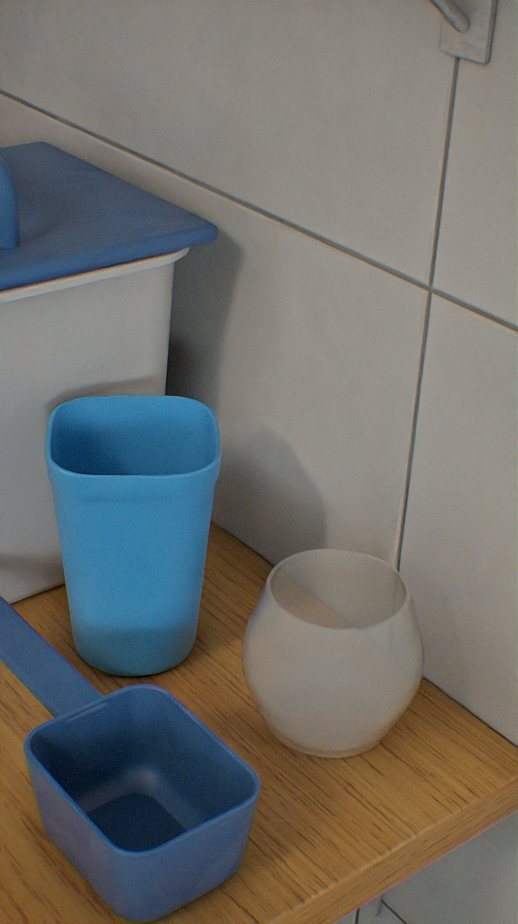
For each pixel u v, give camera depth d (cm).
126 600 49.3
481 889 54.1
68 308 50.1
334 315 51.0
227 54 51.6
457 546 49.1
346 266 49.6
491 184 42.7
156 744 46.3
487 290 44.1
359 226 48.4
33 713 50.0
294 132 49.8
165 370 55.6
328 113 47.9
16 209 48.4
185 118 55.1
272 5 48.7
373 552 53.4
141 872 39.3
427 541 50.4
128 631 50.2
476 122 42.4
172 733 45.4
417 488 50.0
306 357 53.2
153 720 46.0
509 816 51.3
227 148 53.4
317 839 45.0
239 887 43.0
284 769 47.9
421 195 45.3
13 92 66.2
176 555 48.5
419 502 50.1
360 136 46.9
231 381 58.0
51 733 43.9
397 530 51.8
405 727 50.2
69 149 63.5
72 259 48.5
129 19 56.3
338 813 46.1
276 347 54.6
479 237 43.7
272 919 41.9
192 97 54.3
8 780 46.9
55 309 49.8
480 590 48.8
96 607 49.7
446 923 56.8
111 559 48.2
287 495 57.1
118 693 45.2
